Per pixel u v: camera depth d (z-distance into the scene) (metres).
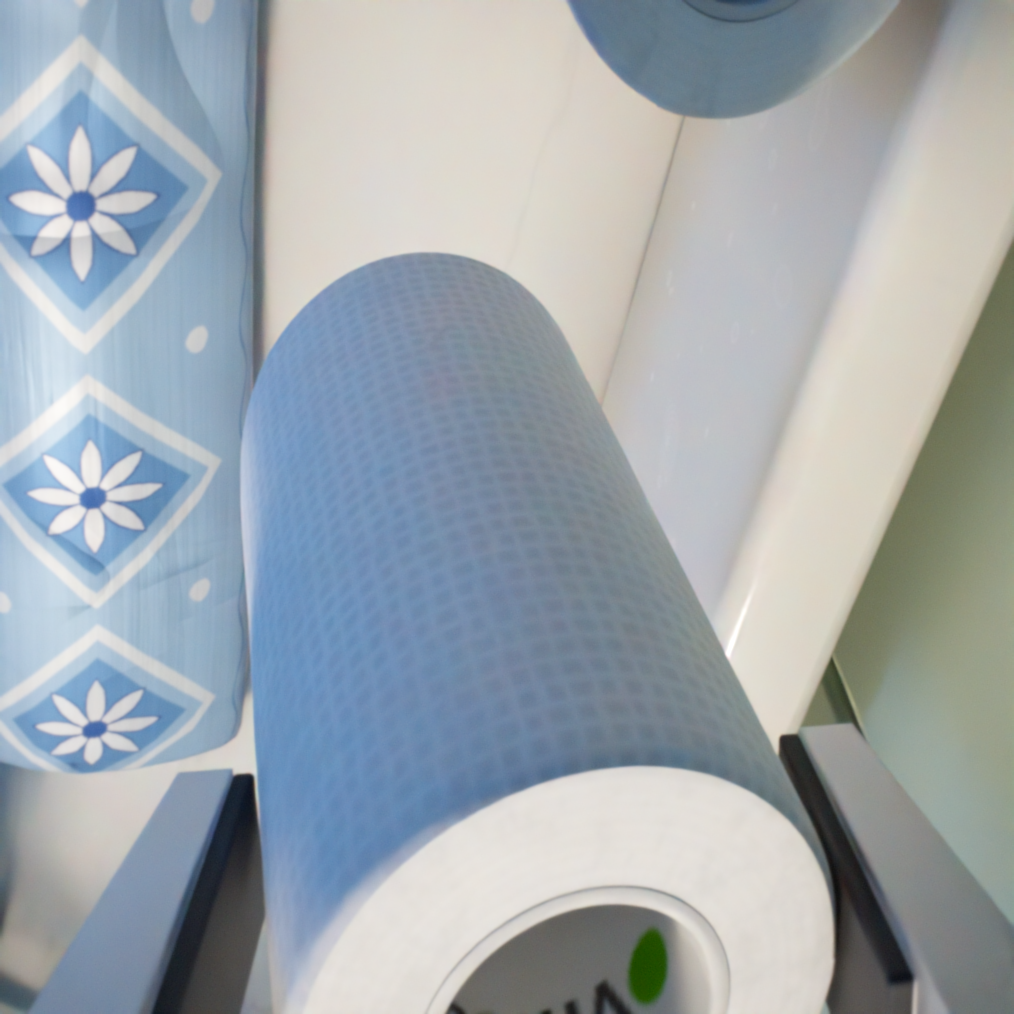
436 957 0.083
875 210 0.143
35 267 0.184
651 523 0.110
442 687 0.086
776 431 0.160
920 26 0.137
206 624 0.234
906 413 0.155
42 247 0.182
